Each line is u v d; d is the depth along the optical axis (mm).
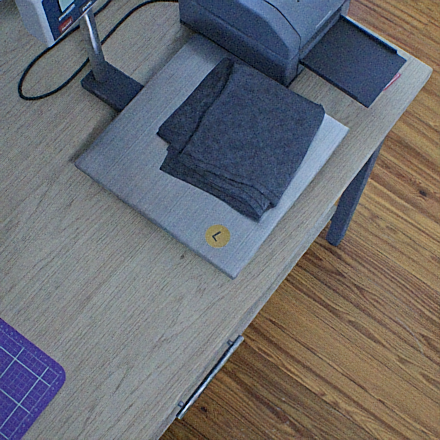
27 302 1132
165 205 1133
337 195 1201
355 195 1754
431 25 2392
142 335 1112
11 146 1235
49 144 1236
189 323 1119
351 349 1987
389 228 2119
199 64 1230
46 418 1064
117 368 1093
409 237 2109
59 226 1180
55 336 1112
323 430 1905
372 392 1942
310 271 2071
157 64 1295
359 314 2024
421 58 2342
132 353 1102
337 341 1995
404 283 2056
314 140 1174
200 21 1267
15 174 1215
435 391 1941
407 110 2268
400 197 2156
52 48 1308
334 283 2058
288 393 1943
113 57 1301
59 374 1086
